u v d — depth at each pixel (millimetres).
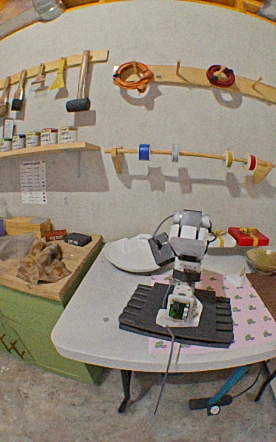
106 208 806
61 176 772
